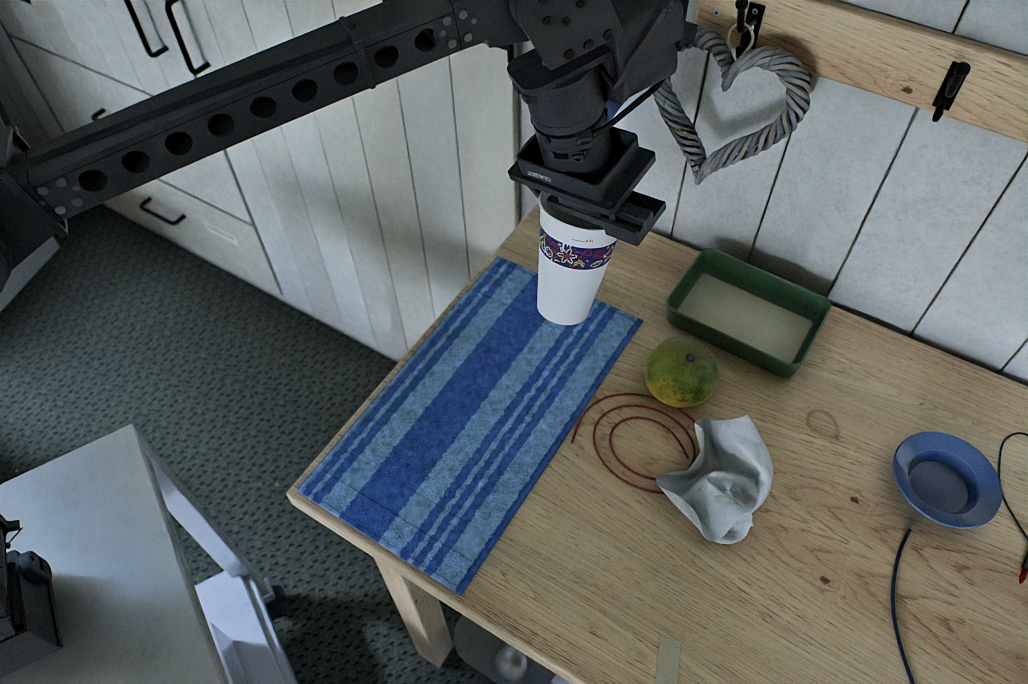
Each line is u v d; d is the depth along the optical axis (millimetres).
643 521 743
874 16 648
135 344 1838
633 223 585
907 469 753
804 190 830
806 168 809
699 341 879
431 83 1020
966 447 760
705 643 669
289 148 1338
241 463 1630
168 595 782
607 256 652
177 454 1646
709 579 705
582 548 727
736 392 834
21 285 1956
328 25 448
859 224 821
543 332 886
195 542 1519
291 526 1538
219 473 1616
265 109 459
